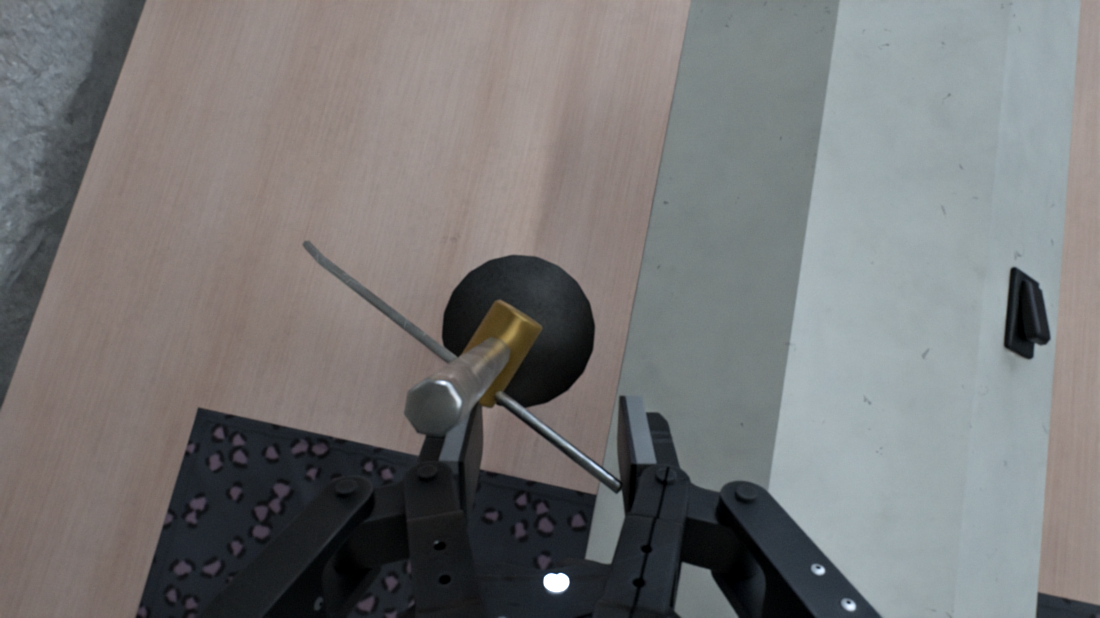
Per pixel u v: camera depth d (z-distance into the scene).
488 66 0.506
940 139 0.247
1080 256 0.471
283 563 0.132
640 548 0.131
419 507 0.148
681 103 0.291
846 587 0.127
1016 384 0.249
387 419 0.459
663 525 0.136
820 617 0.121
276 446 0.456
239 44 0.514
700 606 0.228
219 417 0.460
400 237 0.483
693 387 0.251
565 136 0.495
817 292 0.237
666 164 0.287
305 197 0.490
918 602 0.217
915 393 0.230
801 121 0.254
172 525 0.447
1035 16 0.270
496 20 0.513
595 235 0.480
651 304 0.273
